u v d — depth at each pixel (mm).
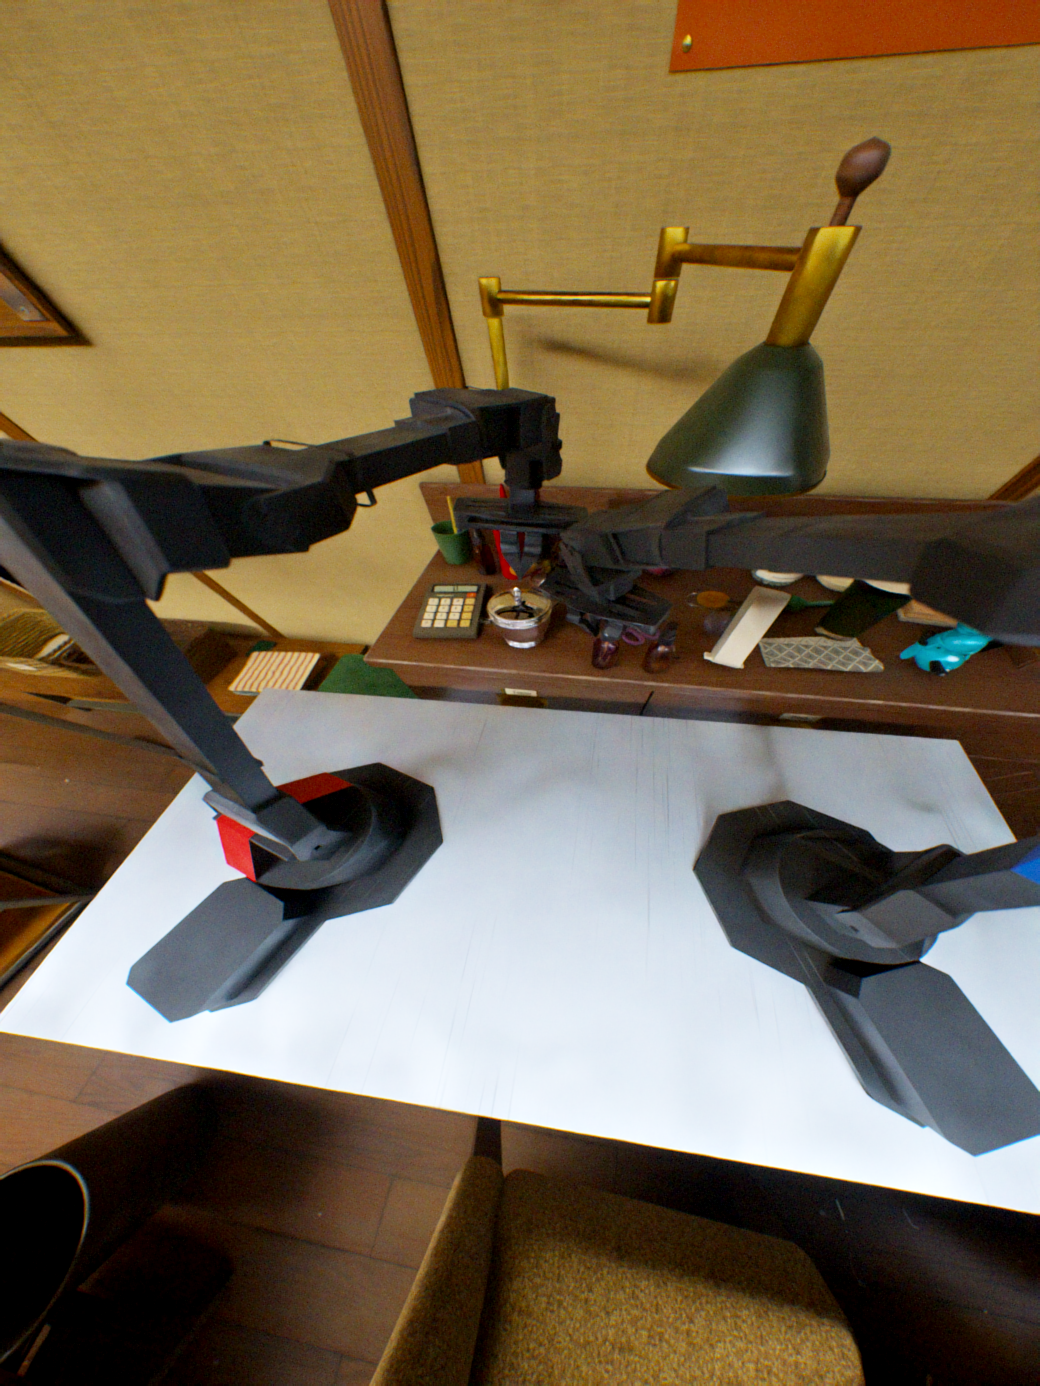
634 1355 412
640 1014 320
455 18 312
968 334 446
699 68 319
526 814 430
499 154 371
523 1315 431
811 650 596
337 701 539
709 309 454
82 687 1270
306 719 521
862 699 538
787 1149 272
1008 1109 248
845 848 327
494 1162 571
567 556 319
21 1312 587
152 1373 566
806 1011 318
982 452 559
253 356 560
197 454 184
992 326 438
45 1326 679
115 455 752
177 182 413
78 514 126
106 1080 875
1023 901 173
